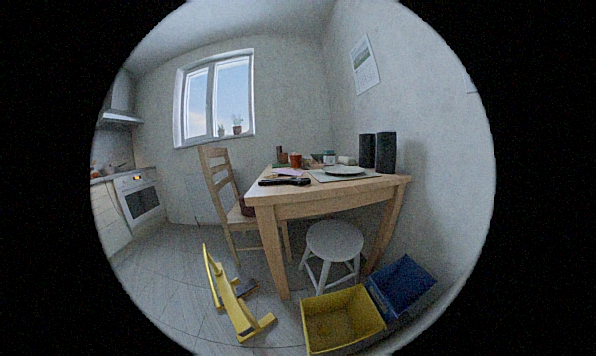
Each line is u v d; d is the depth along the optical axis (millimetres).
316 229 569
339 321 320
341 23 489
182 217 1182
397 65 304
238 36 766
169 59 651
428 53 143
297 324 335
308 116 1128
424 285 202
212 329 240
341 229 543
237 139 1091
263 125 1095
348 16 386
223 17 457
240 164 1151
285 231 712
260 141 1127
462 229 142
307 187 348
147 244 658
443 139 221
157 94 766
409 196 405
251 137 1106
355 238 460
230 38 763
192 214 1193
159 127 886
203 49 745
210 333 215
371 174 420
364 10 254
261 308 424
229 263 742
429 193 300
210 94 996
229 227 647
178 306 284
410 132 367
